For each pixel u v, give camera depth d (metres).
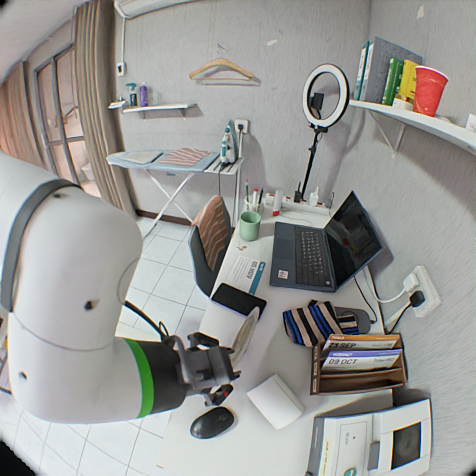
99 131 1.170
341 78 0.676
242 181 1.512
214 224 0.823
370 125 0.812
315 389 0.310
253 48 0.893
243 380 0.353
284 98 1.078
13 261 0.059
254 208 0.767
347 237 0.603
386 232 0.624
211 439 0.229
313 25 0.731
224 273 0.602
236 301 0.513
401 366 0.302
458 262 0.271
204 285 0.767
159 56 0.952
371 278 0.668
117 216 0.121
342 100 0.719
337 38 0.754
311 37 0.788
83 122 1.107
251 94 1.093
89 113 1.076
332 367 0.347
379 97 0.466
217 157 1.241
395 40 0.446
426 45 0.284
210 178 1.541
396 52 0.347
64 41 0.708
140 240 0.141
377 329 0.457
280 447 0.221
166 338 0.206
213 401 0.209
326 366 0.348
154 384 0.135
